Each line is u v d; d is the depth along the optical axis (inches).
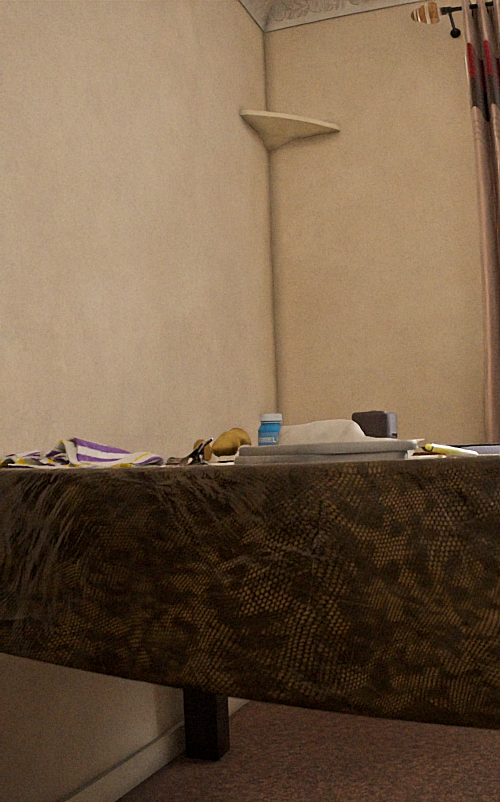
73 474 33.14
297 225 104.62
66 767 55.74
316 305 103.07
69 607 32.70
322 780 64.44
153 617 31.36
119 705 63.63
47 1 57.87
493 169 91.69
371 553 28.57
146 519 31.68
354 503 28.97
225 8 94.29
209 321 85.35
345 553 28.89
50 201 58.38
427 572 27.84
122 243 68.53
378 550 28.49
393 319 98.95
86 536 32.59
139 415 70.09
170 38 78.99
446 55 97.34
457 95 96.62
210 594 30.59
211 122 88.40
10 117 53.70
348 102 102.50
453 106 96.80
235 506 30.49
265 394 100.46
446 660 27.41
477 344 94.63
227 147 92.64
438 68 97.72
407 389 97.85
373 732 76.10
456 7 91.19
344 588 28.82
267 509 30.05
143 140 72.78
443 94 97.37
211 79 88.97
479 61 92.17
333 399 101.59
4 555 34.08
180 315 78.78
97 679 60.89
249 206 98.59
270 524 29.94
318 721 80.53
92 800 57.49
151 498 31.72
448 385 95.84
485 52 87.57
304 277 103.90
